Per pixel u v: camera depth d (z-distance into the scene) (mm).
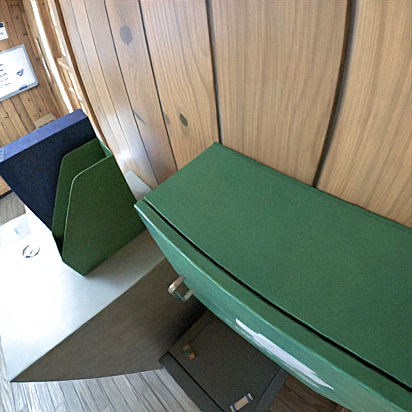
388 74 128
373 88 139
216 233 185
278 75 196
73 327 310
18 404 514
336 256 145
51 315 324
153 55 331
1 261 421
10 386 579
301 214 190
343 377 73
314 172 211
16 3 2072
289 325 106
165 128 412
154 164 566
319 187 214
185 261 176
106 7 383
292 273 141
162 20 279
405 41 111
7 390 556
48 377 256
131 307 436
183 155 409
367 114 150
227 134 287
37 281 393
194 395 407
